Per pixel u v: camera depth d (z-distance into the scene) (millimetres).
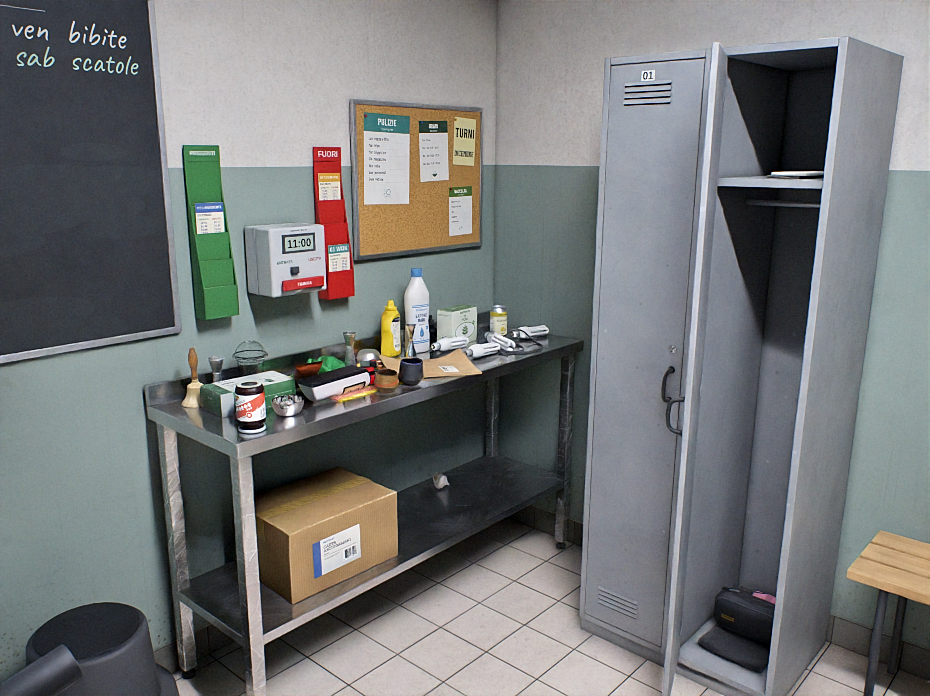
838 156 1857
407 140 2731
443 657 2476
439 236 2931
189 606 2254
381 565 2437
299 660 2459
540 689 2330
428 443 3108
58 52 1866
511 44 2980
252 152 2310
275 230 2252
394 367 2513
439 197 2897
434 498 2914
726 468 2459
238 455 1893
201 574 2421
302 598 2241
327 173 2504
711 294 2163
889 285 2257
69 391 2029
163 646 2369
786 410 2500
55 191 1912
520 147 3037
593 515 2496
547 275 3059
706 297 2052
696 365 1960
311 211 2503
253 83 2276
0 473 1937
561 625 2647
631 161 2188
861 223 2082
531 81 2950
